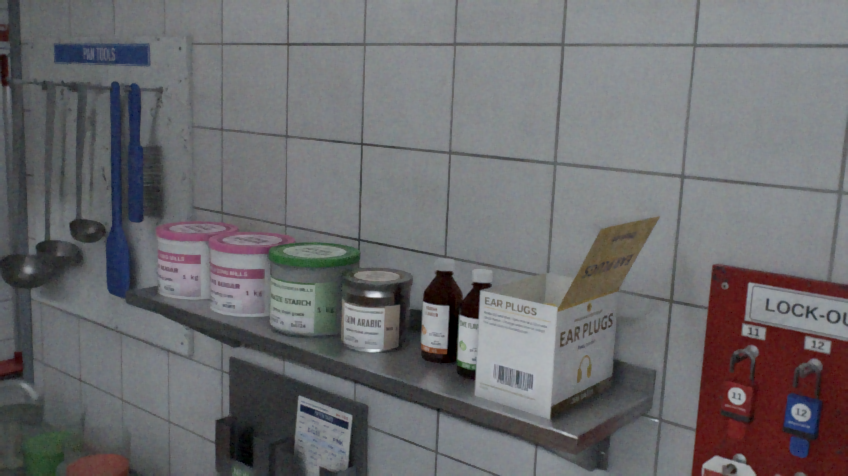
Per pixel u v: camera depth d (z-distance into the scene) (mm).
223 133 1777
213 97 1785
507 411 1123
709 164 1137
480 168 1373
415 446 1528
